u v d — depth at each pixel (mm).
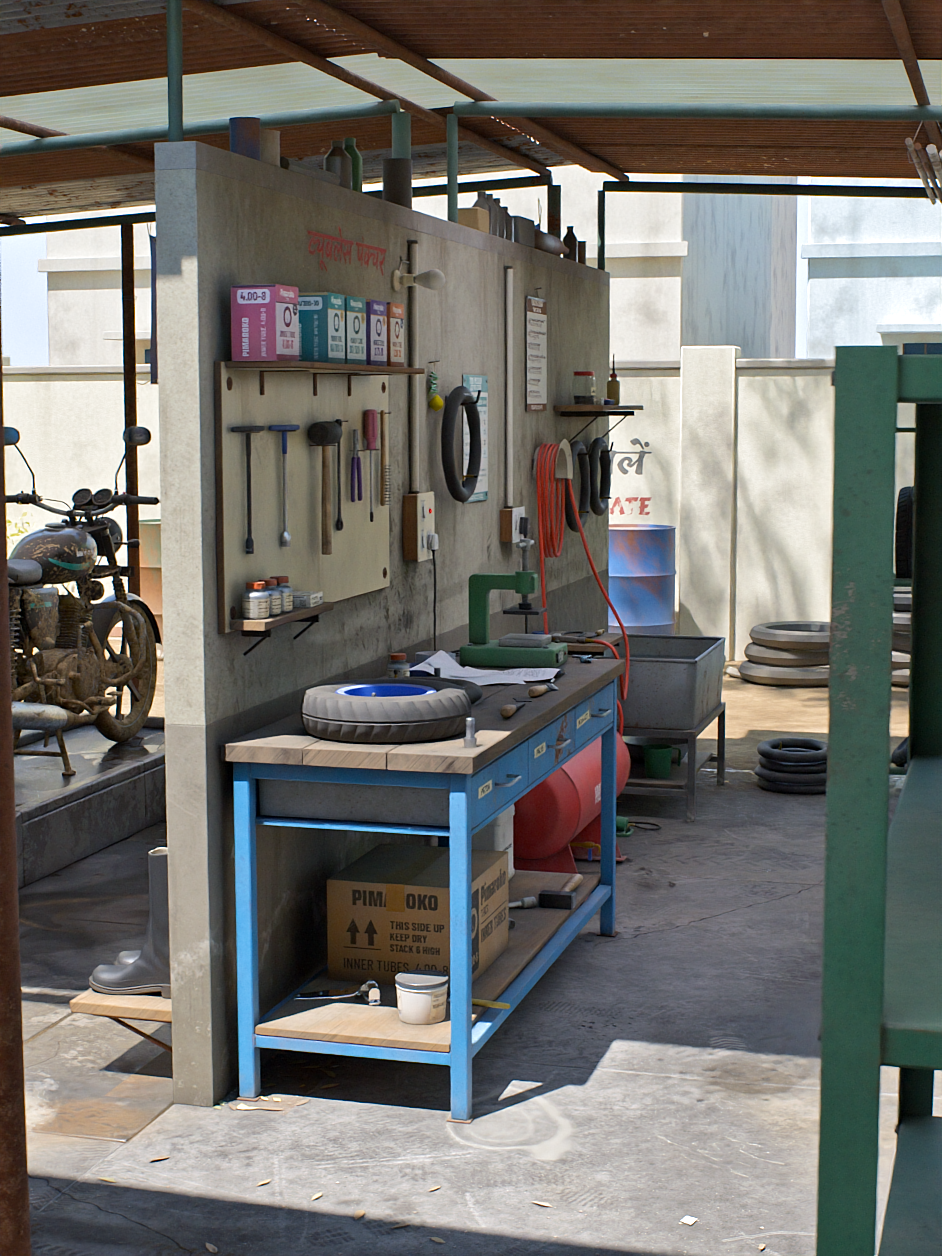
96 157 7352
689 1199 3952
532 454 7230
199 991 4456
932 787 1796
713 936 5929
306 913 5044
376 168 8059
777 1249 3711
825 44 5203
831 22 4900
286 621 4552
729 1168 4113
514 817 6173
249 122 4588
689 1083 4637
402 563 5745
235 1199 3957
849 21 4836
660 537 11669
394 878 4856
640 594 11658
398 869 4952
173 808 4422
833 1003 1112
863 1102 1113
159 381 4317
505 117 6548
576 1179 4059
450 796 4311
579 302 7918
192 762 4397
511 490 6852
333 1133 4322
